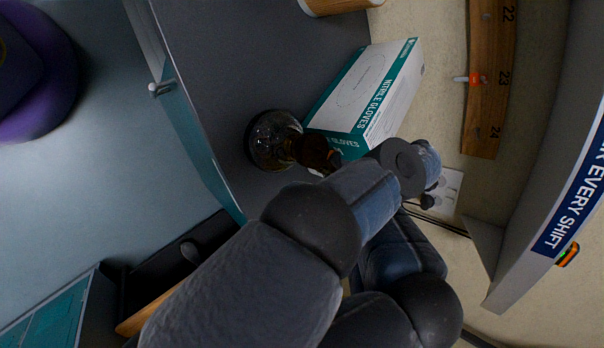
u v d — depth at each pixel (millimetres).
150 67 718
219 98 227
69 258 696
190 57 193
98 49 621
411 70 274
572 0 116
